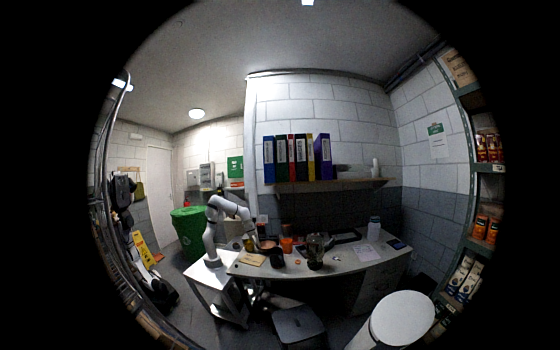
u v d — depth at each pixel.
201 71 0.726
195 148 1.947
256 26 0.404
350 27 0.390
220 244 2.061
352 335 0.453
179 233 1.277
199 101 1.242
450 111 0.344
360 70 0.938
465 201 0.327
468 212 0.198
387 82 0.937
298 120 1.090
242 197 1.211
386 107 1.078
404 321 0.159
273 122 1.088
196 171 1.891
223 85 1.095
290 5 0.223
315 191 1.134
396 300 0.297
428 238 0.691
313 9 0.260
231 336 0.430
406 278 0.825
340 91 1.068
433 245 0.606
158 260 1.044
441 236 0.535
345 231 1.078
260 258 0.748
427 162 0.752
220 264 0.735
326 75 1.051
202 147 1.947
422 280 0.552
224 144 1.953
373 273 0.598
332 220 1.153
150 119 0.992
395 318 0.201
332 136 1.102
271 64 0.920
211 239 0.729
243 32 0.437
